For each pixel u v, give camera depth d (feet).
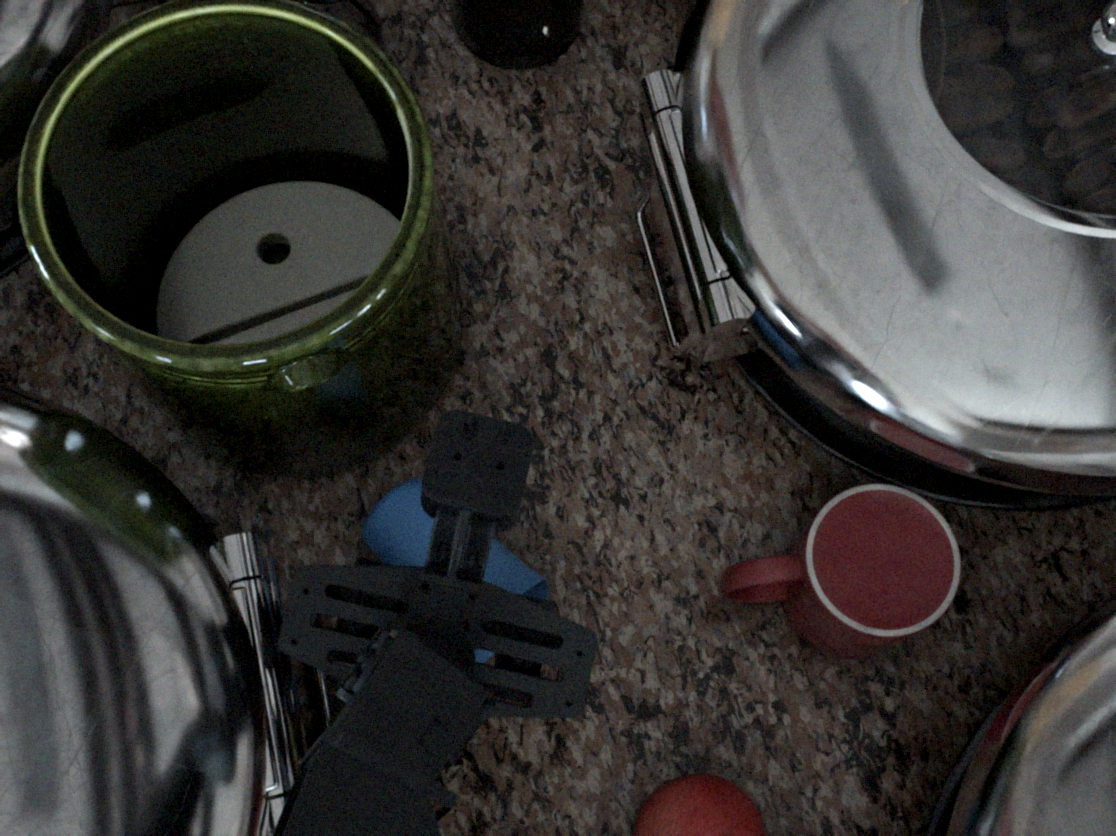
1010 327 2.323
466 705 1.899
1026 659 2.746
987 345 2.331
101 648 2.163
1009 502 2.822
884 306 2.362
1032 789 2.185
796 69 2.457
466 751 2.688
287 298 2.845
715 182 2.498
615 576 2.785
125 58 2.366
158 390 2.424
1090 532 2.819
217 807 2.168
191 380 2.292
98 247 2.574
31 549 2.202
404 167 2.668
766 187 2.440
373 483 2.837
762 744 2.695
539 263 2.977
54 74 2.601
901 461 2.844
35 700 2.110
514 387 2.897
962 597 2.779
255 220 2.893
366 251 2.875
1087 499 2.825
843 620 2.446
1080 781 2.158
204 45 2.439
